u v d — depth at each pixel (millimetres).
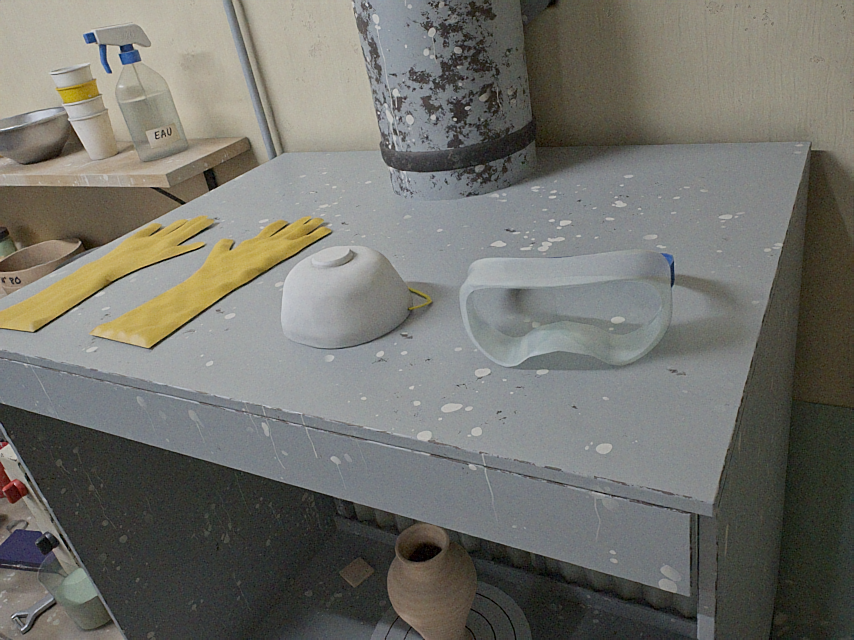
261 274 771
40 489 902
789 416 996
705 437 425
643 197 773
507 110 845
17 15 1423
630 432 440
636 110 931
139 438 668
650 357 507
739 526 509
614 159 901
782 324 696
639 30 880
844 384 981
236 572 1223
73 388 682
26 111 1568
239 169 1339
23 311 785
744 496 520
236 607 1231
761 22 813
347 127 1170
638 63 900
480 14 783
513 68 834
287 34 1135
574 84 953
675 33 862
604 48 911
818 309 947
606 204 774
